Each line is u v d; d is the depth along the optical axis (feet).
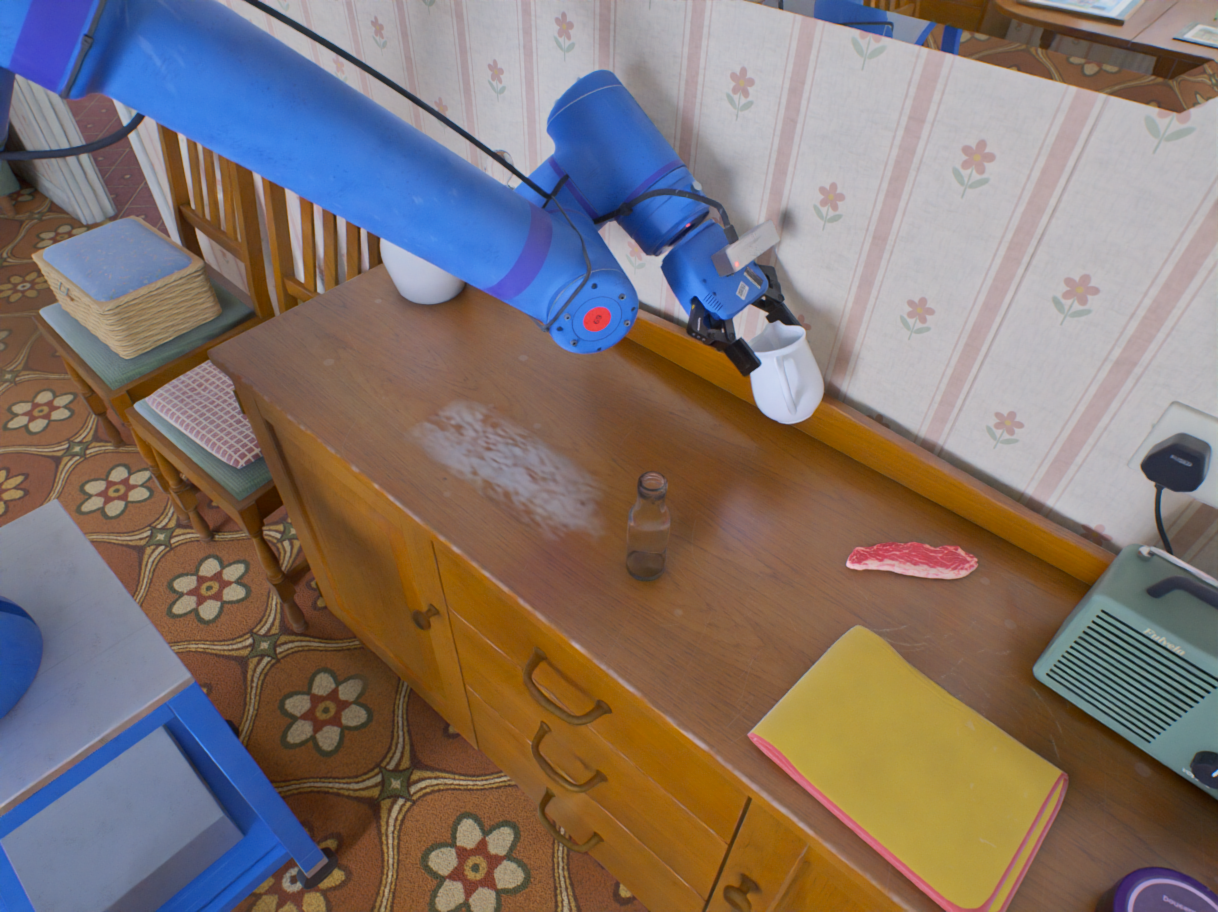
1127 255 2.275
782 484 3.126
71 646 2.988
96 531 6.390
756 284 2.948
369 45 4.093
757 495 3.083
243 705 5.363
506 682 3.487
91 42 1.619
